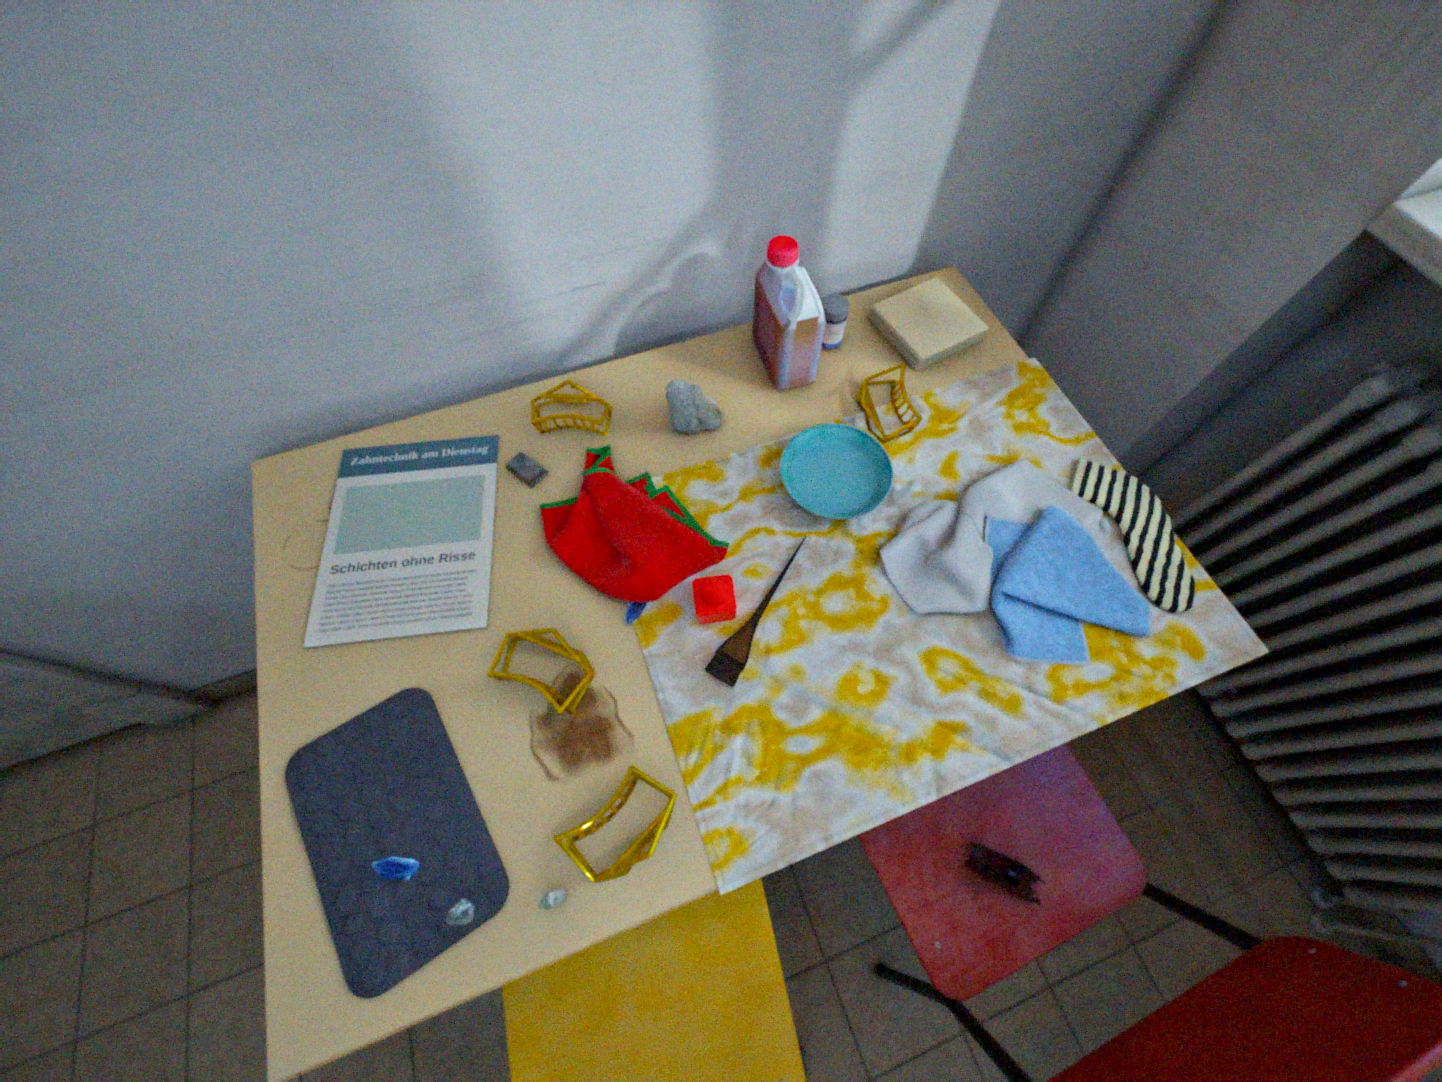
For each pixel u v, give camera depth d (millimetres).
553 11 525
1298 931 1181
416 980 532
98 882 1211
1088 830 854
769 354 817
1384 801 1028
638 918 554
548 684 650
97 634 1028
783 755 617
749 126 677
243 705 1369
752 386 837
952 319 862
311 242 615
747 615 685
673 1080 729
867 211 844
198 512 874
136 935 1171
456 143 585
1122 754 1329
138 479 787
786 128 695
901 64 679
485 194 637
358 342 732
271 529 734
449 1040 1101
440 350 785
